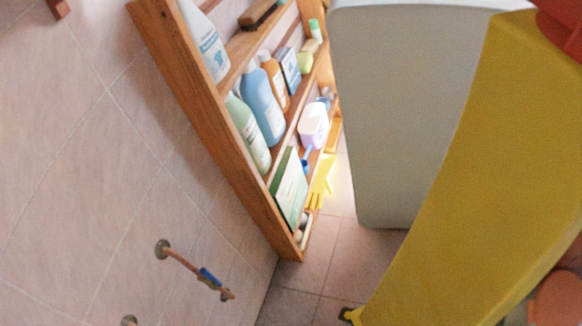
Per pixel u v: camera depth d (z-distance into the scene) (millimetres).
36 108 318
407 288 368
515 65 115
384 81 636
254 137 739
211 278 633
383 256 1079
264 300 1087
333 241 1175
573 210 96
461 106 629
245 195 834
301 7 1124
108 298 452
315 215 1248
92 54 396
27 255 307
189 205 671
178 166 628
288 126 920
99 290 435
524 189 133
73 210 393
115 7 416
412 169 840
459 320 238
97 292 431
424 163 809
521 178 134
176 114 606
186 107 608
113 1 408
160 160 578
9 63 262
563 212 104
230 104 667
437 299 282
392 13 507
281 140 890
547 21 102
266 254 1074
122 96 471
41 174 336
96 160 433
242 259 916
